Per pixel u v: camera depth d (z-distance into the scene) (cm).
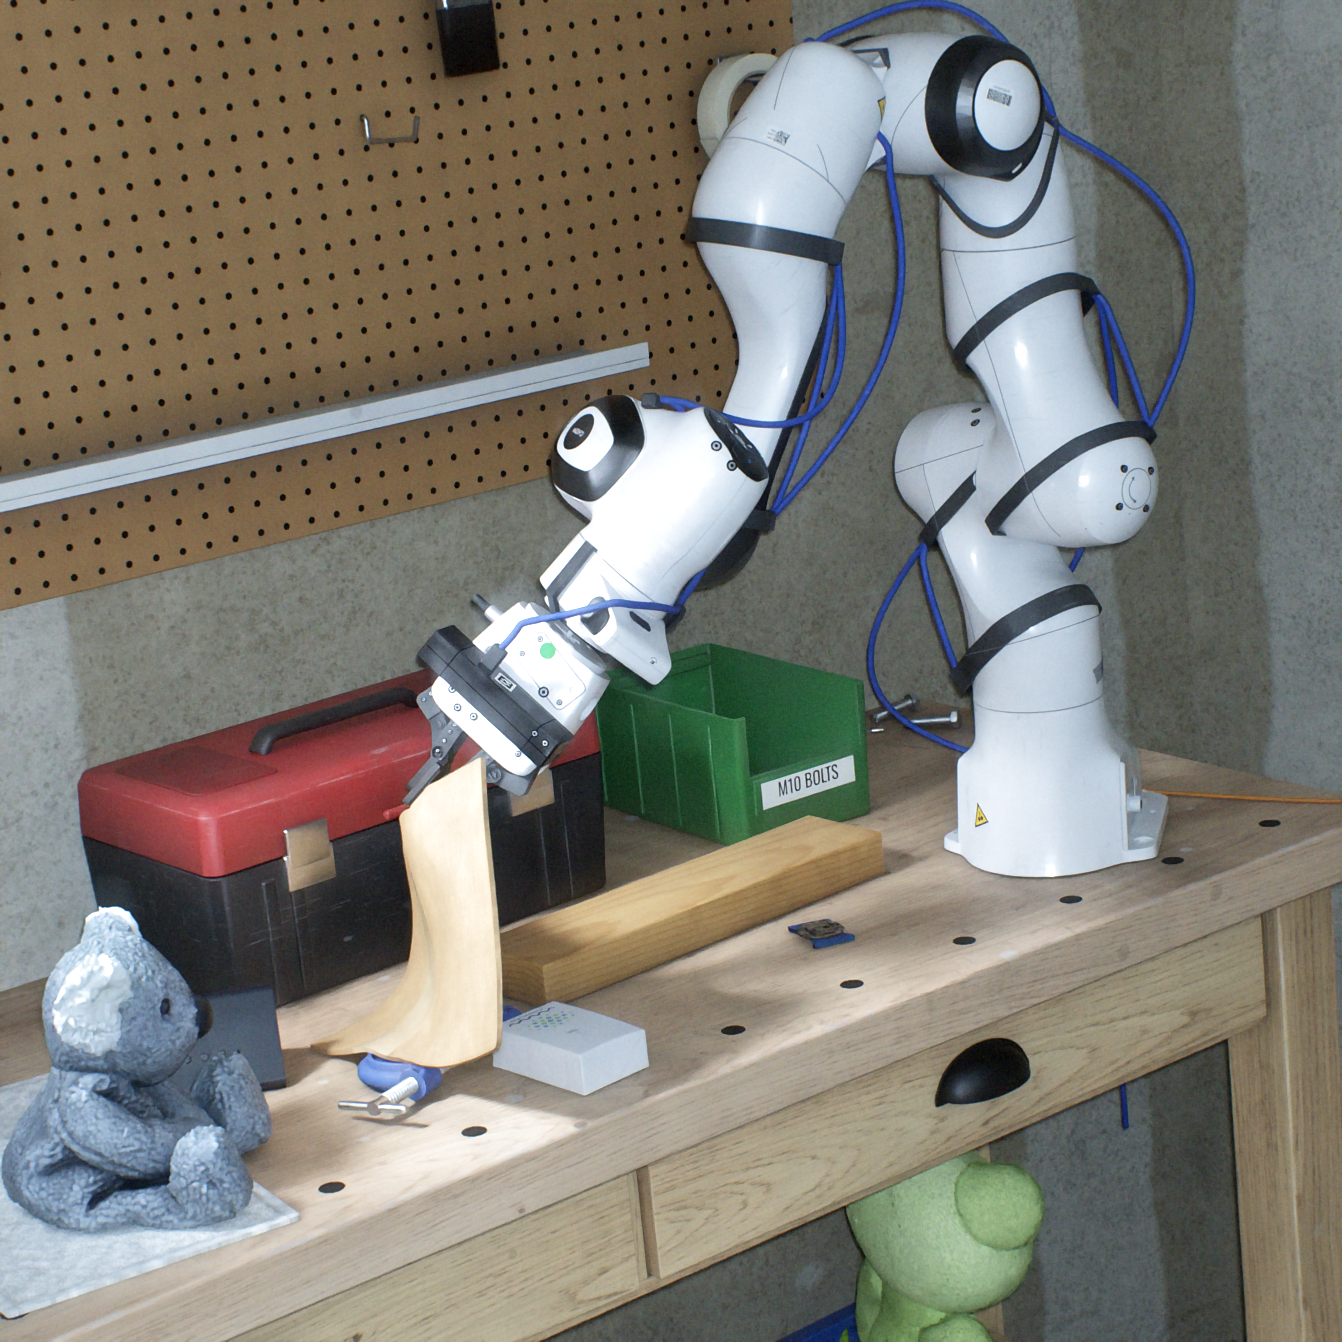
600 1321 316.1
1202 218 338.3
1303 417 333.9
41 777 269.2
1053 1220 354.5
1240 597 346.8
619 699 295.4
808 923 264.1
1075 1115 354.2
